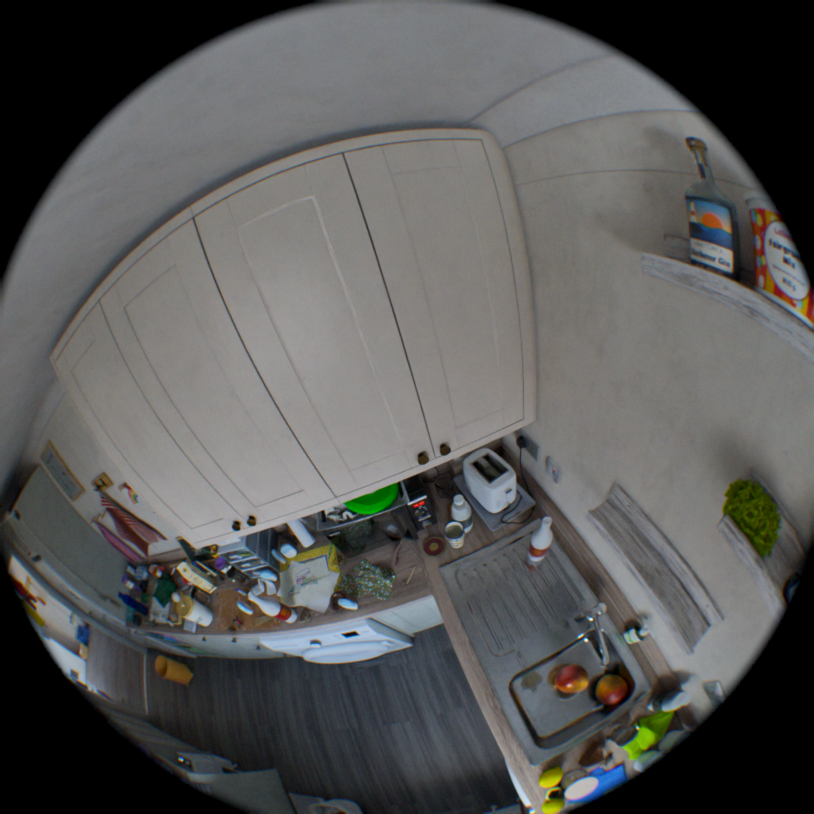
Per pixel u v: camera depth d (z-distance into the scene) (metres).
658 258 0.203
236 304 0.491
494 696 0.516
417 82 0.184
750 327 0.125
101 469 0.797
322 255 0.501
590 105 0.133
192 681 1.010
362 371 0.676
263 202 0.388
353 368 0.665
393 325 0.631
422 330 0.658
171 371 0.506
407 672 1.221
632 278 0.341
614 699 0.317
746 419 0.171
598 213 0.327
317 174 0.388
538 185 0.418
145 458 0.582
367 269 0.543
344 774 0.506
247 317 0.516
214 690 0.997
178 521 0.737
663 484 0.412
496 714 0.452
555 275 0.554
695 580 0.272
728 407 0.211
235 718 0.801
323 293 0.548
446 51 0.093
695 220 0.114
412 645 1.363
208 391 0.571
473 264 0.599
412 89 0.207
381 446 0.817
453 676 1.136
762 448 0.135
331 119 0.268
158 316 0.426
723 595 0.169
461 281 0.617
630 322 0.397
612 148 0.186
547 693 0.519
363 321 0.606
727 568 0.184
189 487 0.688
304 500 0.842
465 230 0.545
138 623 0.762
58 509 0.597
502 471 1.127
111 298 0.332
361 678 1.217
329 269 0.523
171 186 0.223
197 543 0.819
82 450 0.695
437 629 1.448
